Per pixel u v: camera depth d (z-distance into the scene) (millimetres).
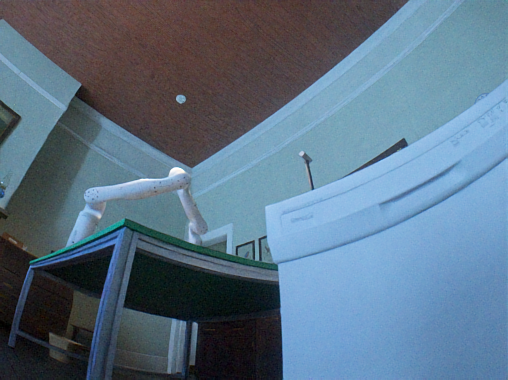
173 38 3352
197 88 3640
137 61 3500
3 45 3089
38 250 1906
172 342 1738
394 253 312
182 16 3231
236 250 2528
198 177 4187
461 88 1957
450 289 188
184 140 4069
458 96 1938
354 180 455
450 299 170
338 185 467
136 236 526
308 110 3426
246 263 615
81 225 880
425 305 191
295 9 3166
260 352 983
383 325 201
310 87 3585
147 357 1386
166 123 3930
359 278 307
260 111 3780
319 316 275
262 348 1012
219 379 834
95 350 214
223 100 3711
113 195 1050
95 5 3206
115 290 381
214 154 4185
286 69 3489
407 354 113
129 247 494
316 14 3184
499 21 1957
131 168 3654
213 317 1225
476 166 326
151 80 3613
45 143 3000
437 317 154
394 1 3099
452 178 344
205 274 675
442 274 223
